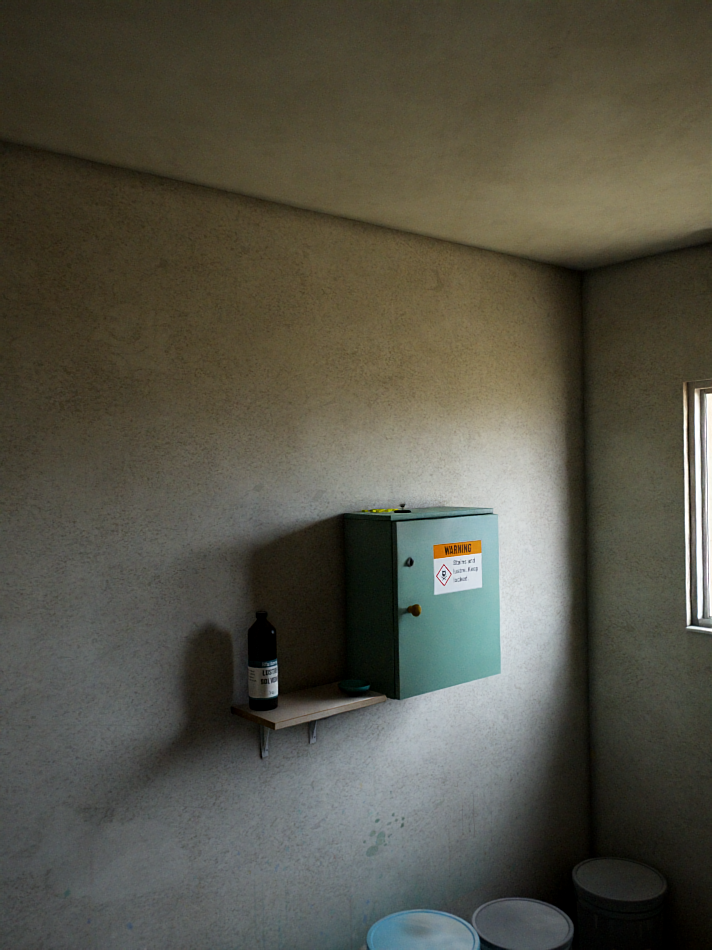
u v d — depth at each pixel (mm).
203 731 2136
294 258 2324
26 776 1852
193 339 2121
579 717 3168
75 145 1858
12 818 1832
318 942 2370
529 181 2155
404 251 2593
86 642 1940
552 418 3067
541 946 2477
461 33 1408
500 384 2882
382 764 2527
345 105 1680
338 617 2420
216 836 2159
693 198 2323
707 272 2814
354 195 2239
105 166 1973
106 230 1974
